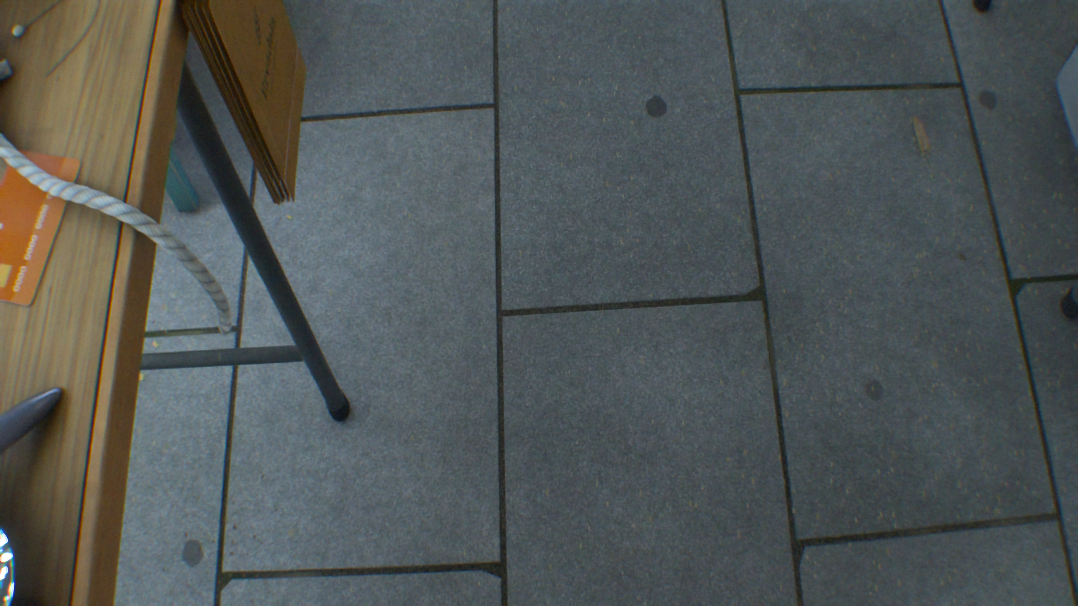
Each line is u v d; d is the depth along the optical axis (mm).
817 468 1246
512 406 1288
